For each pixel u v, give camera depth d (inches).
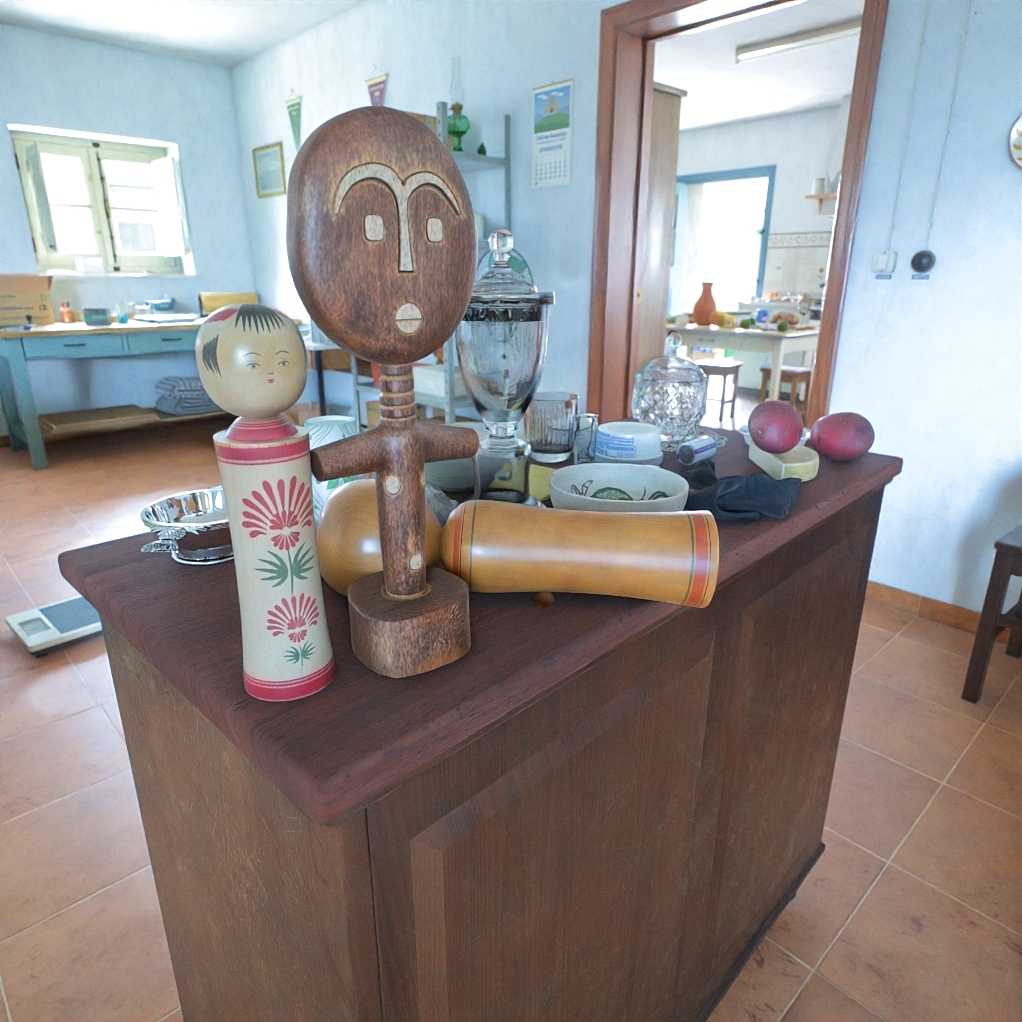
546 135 121.83
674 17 102.92
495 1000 22.24
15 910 50.31
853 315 91.87
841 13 155.76
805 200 254.34
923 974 45.91
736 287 408.60
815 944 47.96
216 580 24.37
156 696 24.25
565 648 20.13
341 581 21.33
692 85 215.28
